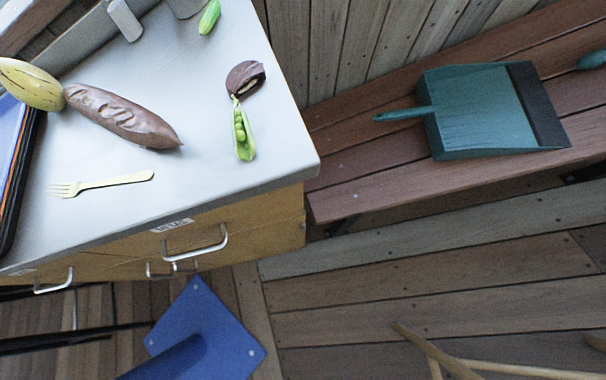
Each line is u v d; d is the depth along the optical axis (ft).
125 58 1.204
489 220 2.453
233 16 0.910
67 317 4.798
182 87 0.910
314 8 1.498
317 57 1.847
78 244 0.894
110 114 0.896
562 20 1.582
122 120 0.837
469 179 1.532
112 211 0.859
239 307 3.361
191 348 2.962
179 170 0.773
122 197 0.859
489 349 2.174
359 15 1.589
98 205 0.908
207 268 3.226
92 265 1.542
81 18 1.243
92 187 0.947
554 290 2.115
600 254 2.066
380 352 2.503
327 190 1.915
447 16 1.701
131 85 1.089
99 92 0.990
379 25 1.681
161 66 1.026
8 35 1.309
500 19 1.798
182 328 3.557
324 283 2.942
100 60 1.334
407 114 1.669
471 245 2.489
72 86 1.115
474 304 2.308
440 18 1.707
